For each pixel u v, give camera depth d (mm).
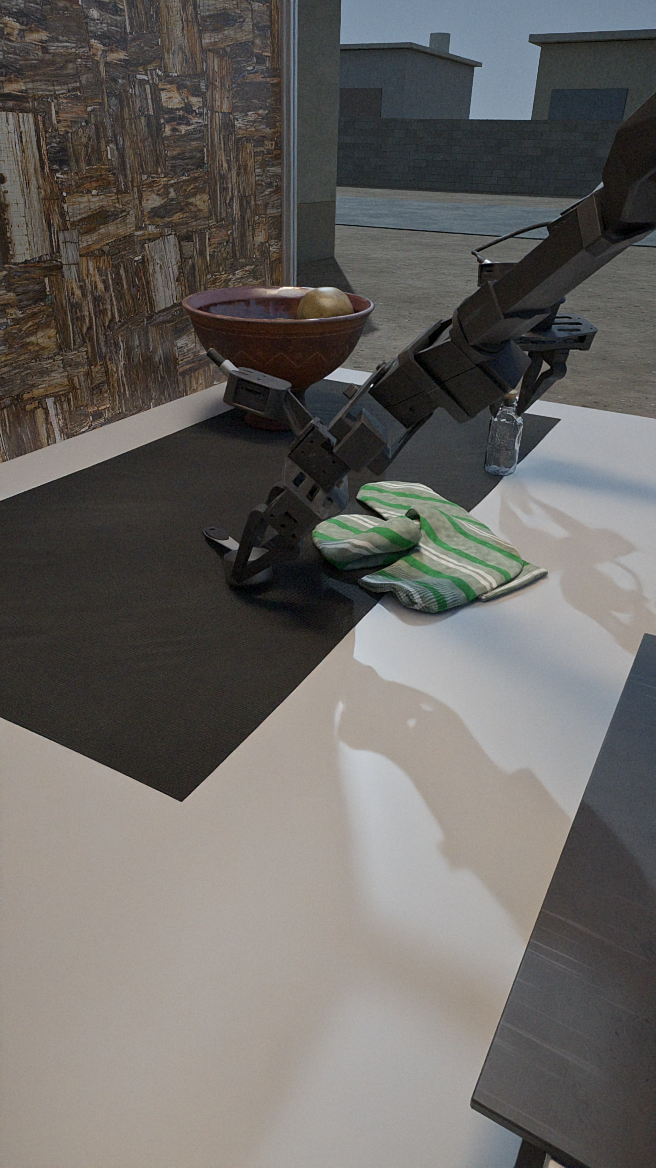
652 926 366
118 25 947
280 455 1006
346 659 610
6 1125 320
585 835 412
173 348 1178
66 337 995
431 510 784
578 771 507
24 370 952
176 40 1032
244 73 1162
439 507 854
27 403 968
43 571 719
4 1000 364
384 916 408
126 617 654
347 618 662
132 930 397
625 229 428
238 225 1239
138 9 967
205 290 1209
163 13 1002
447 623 661
